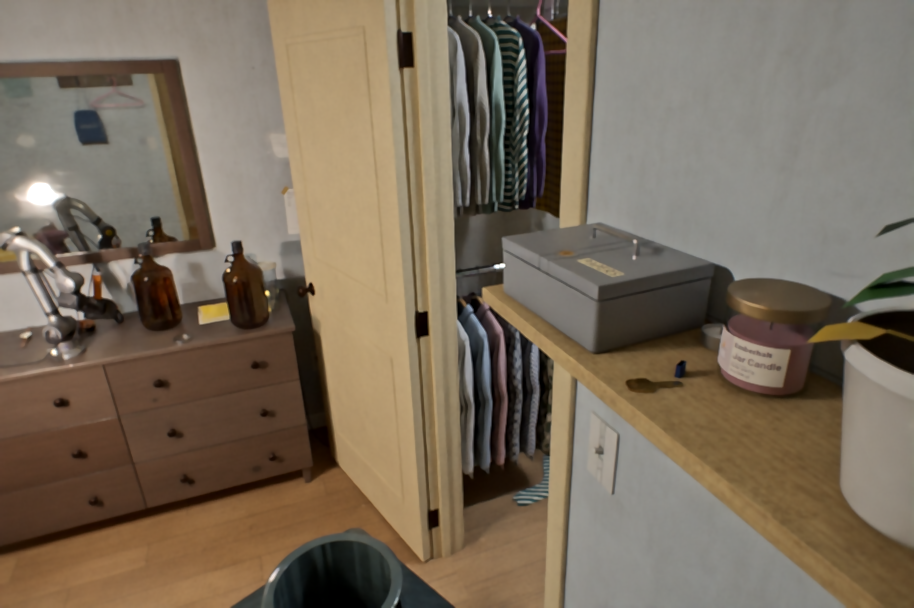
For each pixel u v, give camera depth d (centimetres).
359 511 247.8
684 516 74.4
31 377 203.9
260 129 246.5
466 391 215.1
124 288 248.8
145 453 229.1
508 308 69.4
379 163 168.5
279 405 243.2
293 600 127.7
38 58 210.8
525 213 260.9
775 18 50.9
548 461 273.8
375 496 244.8
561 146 215.0
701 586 73.6
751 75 54.1
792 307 46.0
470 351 227.7
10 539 221.4
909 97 42.0
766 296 48.3
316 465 277.8
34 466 215.1
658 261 60.8
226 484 247.1
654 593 83.9
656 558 81.9
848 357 33.9
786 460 41.6
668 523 77.9
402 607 125.6
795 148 51.1
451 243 178.3
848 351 33.9
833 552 33.7
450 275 181.4
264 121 246.0
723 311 62.3
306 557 128.3
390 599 115.4
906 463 31.7
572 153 82.4
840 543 34.4
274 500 255.9
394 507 229.8
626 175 73.9
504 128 196.1
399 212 167.0
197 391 228.0
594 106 77.8
